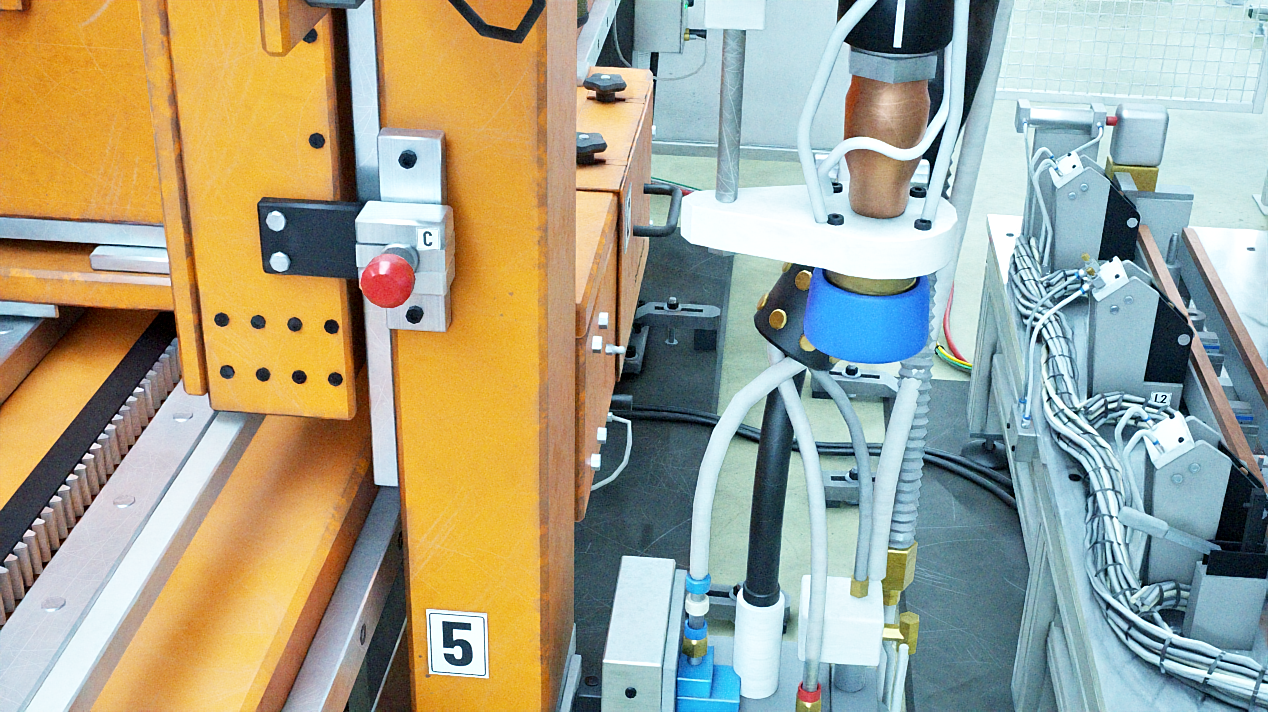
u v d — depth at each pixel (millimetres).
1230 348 2591
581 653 2854
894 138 704
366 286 877
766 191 753
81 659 799
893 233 714
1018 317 2865
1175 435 2021
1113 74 5932
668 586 1169
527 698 1104
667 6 3399
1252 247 3162
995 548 3172
